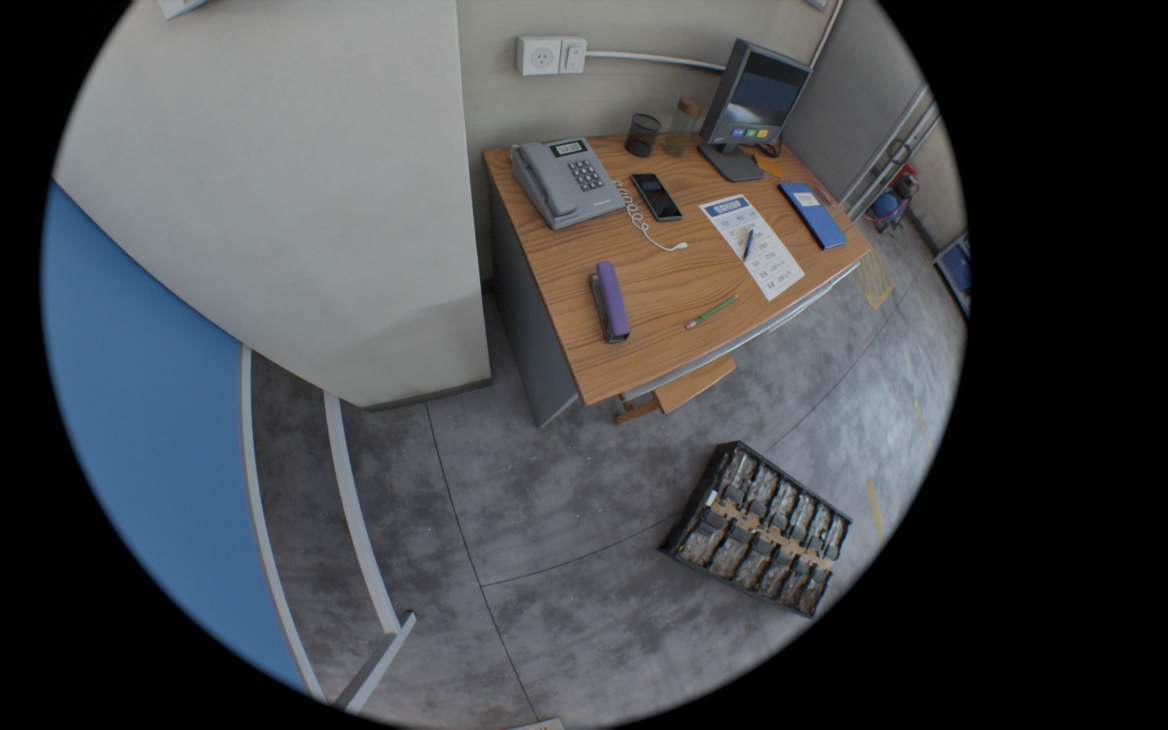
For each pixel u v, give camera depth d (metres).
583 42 0.562
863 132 0.602
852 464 0.866
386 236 0.407
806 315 1.370
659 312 0.557
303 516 0.884
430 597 0.760
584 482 1.021
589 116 0.793
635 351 0.518
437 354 0.798
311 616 0.634
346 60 0.210
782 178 0.815
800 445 0.992
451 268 0.511
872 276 1.534
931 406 0.881
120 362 0.211
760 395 1.155
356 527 0.737
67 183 0.122
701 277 0.599
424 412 1.162
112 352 0.200
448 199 0.388
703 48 0.641
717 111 0.643
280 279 0.401
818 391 1.124
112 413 0.173
